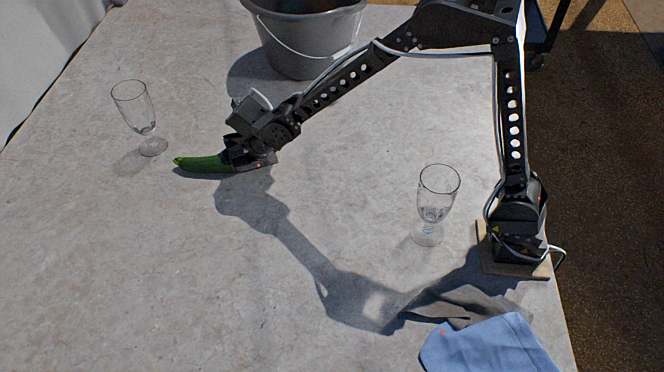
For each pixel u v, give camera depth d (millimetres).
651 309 1794
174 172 1137
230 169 1101
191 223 1040
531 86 2648
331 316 896
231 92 1329
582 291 1844
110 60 1433
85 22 1504
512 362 817
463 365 823
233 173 1133
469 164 1141
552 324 881
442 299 905
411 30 657
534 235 872
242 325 887
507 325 830
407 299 916
